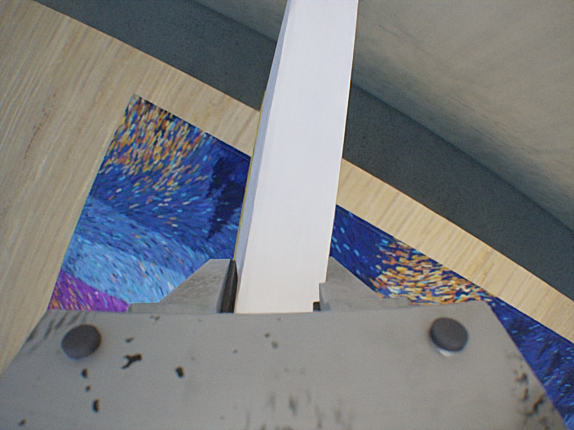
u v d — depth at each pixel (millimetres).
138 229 382
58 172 378
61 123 370
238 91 1056
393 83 860
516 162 854
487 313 50
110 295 396
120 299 395
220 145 364
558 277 1087
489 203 1065
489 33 455
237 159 366
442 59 610
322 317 51
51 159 377
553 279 1089
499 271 369
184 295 82
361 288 85
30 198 385
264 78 1047
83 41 356
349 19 102
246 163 366
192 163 369
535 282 369
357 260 375
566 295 1094
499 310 375
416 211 365
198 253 382
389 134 1052
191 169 369
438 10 477
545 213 1058
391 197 364
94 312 51
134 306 72
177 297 81
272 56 1036
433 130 1026
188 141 365
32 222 389
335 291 84
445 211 1076
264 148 90
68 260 392
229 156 366
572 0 302
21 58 361
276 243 88
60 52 358
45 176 380
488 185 1057
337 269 97
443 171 1059
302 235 90
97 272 392
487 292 373
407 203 364
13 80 365
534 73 472
